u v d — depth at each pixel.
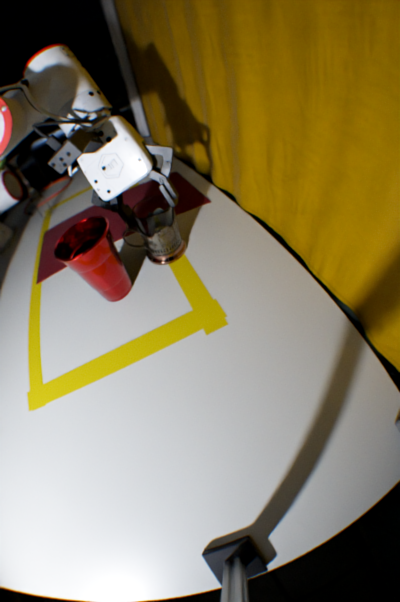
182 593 0.109
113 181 0.264
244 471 0.200
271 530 0.153
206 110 0.351
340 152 0.172
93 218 0.281
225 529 0.163
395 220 0.154
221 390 0.256
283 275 0.334
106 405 0.263
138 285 0.366
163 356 0.291
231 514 0.173
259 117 0.250
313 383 0.241
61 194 0.692
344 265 0.255
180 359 0.286
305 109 0.174
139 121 0.755
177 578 0.125
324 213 0.247
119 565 0.135
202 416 0.242
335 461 0.184
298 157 0.237
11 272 0.475
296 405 0.231
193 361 0.282
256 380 0.256
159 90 0.482
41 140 1.397
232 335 0.293
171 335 0.306
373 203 0.169
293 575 0.415
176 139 0.589
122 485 0.203
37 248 0.505
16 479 0.200
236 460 0.208
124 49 0.449
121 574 0.126
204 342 0.294
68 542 0.150
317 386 0.237
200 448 0.222
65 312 0.360
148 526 0.171
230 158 0.399
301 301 0.304
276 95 0.195
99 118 0.207
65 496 0.192
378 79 0.077
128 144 0.227
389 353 0.224
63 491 0.196
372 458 0.171
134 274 0.381
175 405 0.254
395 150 0.112
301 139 0.212
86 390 0.277
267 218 0.393
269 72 0.174
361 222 0.197
